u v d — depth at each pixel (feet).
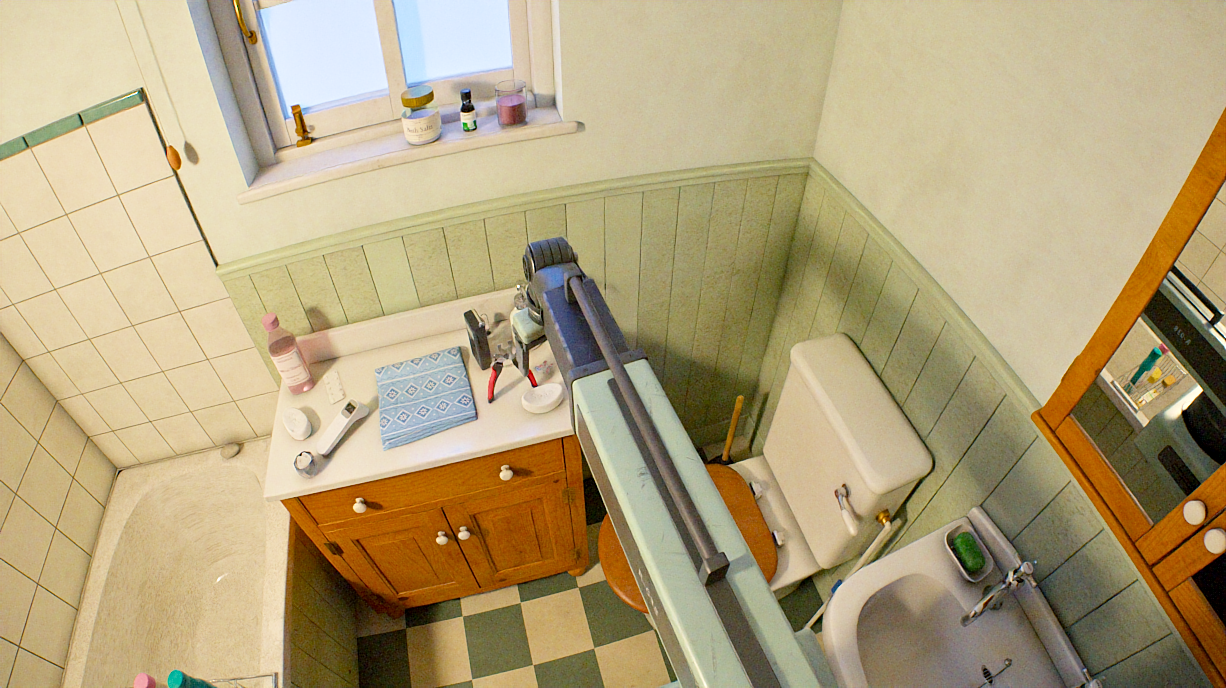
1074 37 1.873
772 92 3.844
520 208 3.817
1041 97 2.160
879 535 3.722
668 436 1.765
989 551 2.894
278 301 3.624
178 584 4.233
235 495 4.433
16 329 2.786
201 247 3.125
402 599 4.763
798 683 1.232
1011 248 2.592
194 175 2.832
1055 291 2.344
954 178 2.910
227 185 2.972
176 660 3.884
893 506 3.683
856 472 3.520
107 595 3.270
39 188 2.341
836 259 4.286
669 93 3.631
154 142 2.559
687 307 5.048
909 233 3.425
